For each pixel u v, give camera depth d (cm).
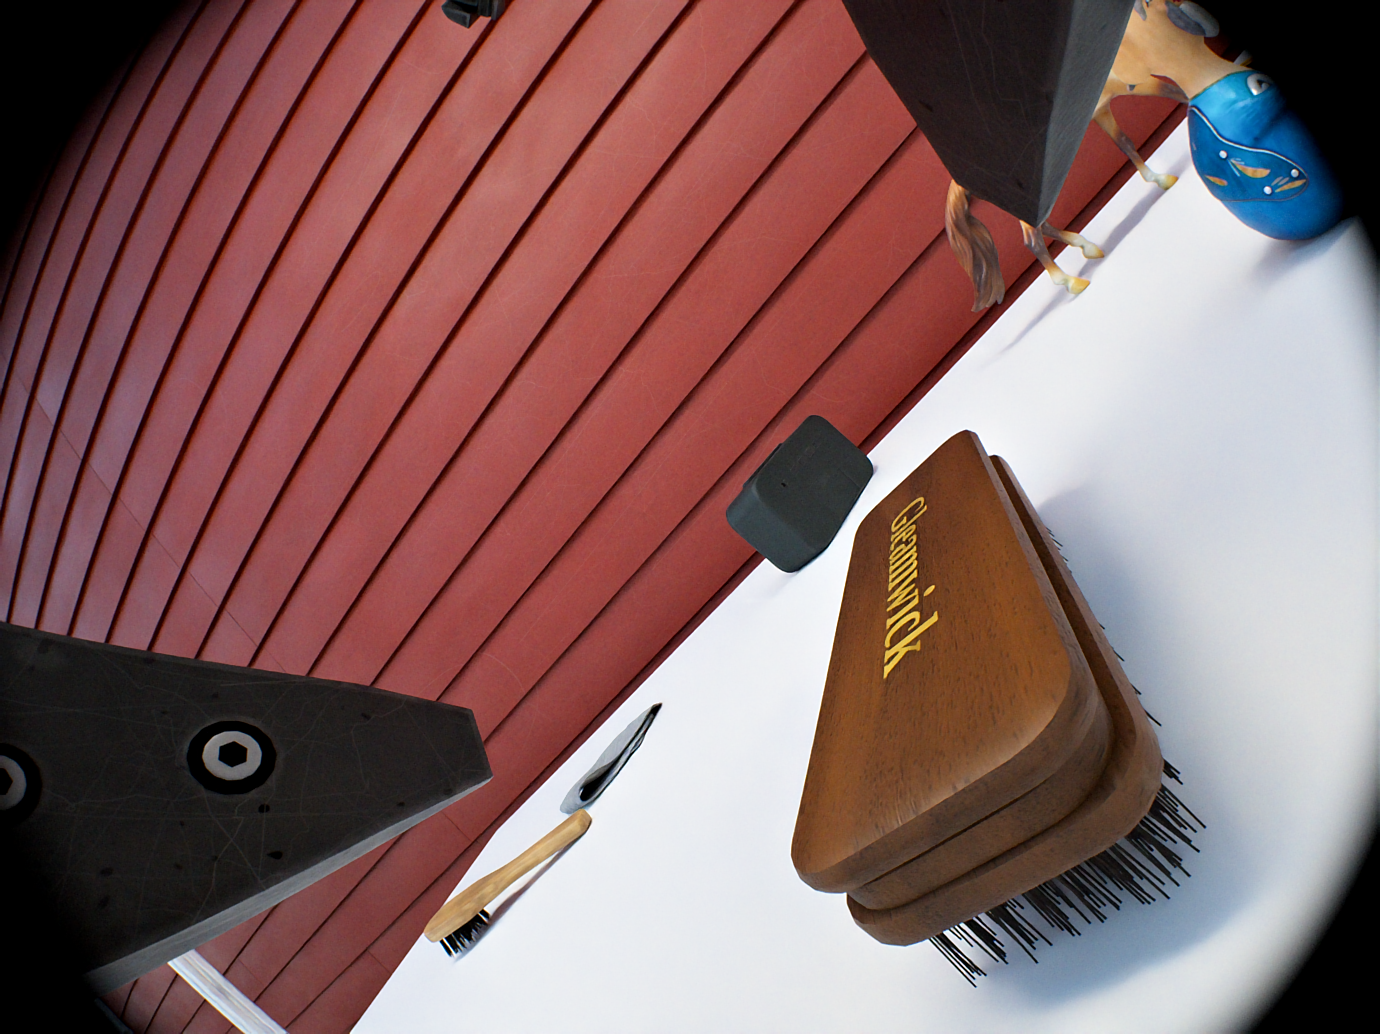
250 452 99.5
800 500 49.3
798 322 78.2
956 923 8.5
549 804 67.8
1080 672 7.7
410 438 92.8
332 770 6.5
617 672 95.1
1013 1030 9.0
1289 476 12.5
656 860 28.2
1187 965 7.5
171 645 114.2
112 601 114.6
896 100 69.5
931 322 75.0
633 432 85.5
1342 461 11.2
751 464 83.9
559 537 91.3
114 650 5.9
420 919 118.4
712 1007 16.0
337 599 102.2
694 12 71.5
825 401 80.0
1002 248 71.3
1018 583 10.3
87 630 119.3
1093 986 8.5
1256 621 10.8
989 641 9.7
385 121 81.6
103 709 5.5
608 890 30.4
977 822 8.0
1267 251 20.4
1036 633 8.8
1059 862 7.6
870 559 18.7
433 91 79.0
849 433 79.9
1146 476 17.9
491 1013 29.8
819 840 9.5
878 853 8.4
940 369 76.6
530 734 101.4
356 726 7.0
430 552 96.6
